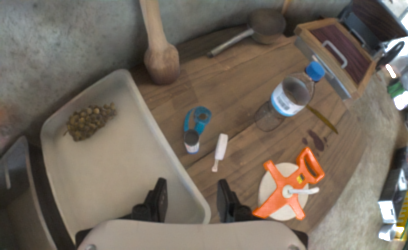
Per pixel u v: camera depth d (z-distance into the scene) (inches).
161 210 4.12
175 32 15.88
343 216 38.84
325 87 17.09
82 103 13.03
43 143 10.30
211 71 16.12
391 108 62.35
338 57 19.32
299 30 19.43
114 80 13.95
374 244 32.60
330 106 16.08
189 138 10.18
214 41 17.89
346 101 26.85
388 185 40.56
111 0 8.66
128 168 11.93
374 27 20.42
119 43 12.72
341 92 18.98
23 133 10.56
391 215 31.88
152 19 8.74
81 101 12.80
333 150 14.04
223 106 14.76
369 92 62.81
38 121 11.63
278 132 14.26
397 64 72.09
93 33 10.01
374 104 60.03
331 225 37.80
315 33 20.72
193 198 11.48
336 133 14.63
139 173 11.89
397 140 53.60
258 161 13.15
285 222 11.31
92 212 10.17
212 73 16.04
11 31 4.02
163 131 13.47
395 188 34.62
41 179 9.70
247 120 14.44
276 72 16.93
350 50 20.97
